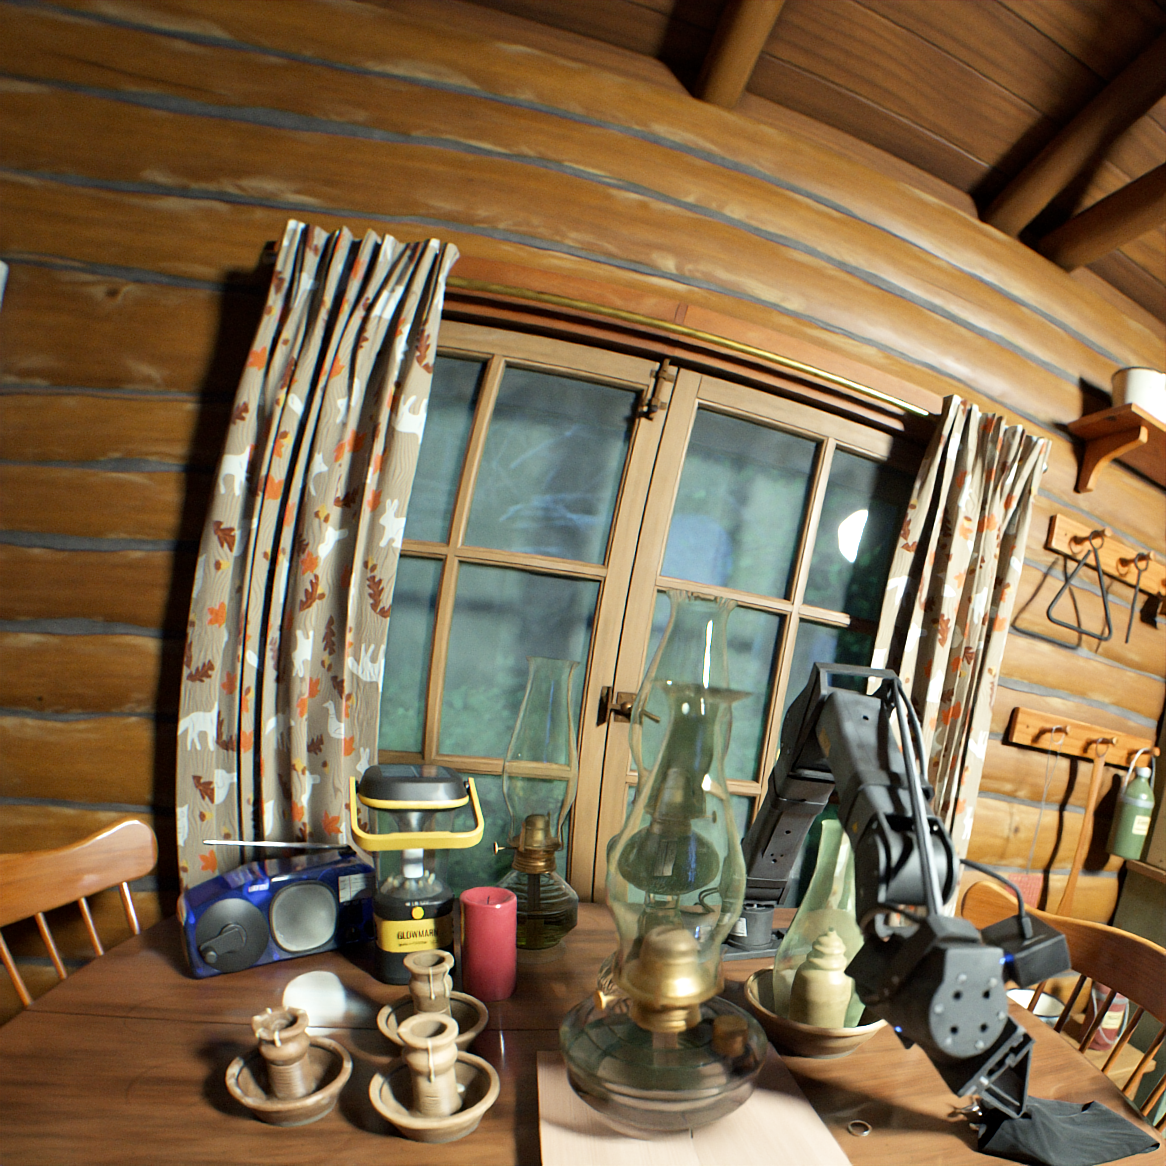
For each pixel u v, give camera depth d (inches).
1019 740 52.76
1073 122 30.06
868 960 19.78
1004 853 56.69
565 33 21.48
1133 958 35.31
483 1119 17.56
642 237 28.54
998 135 33.06
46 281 12.32
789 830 30.21
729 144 28.04
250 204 16.75
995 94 29.40
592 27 21.75
